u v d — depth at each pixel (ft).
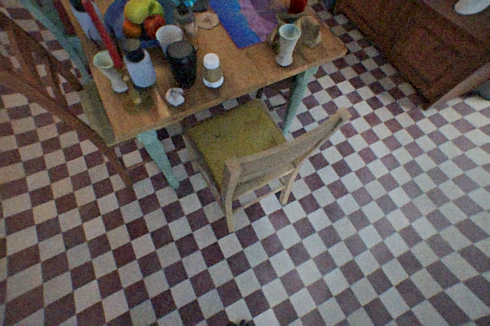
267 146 3.671
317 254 4.581
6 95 5.674
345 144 5.537
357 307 4.259
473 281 4.544
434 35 5.309
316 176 5.200
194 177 5.082
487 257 4.717
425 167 5.386
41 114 5.528
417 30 5.509
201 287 4.287
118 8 3.101
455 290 4.464
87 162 5.120
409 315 4.262
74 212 4.706
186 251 4.510
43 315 4.087
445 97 5.686
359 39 6.897
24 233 4.539
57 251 4.429
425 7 5.176
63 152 5.190
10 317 4.100
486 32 4.786
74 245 4.474
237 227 4.714
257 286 4.328
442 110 6.018
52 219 4.642
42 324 4.047
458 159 5.496
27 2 3.989
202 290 4.269
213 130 3.728
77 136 5.351
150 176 5.056
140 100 2.704
